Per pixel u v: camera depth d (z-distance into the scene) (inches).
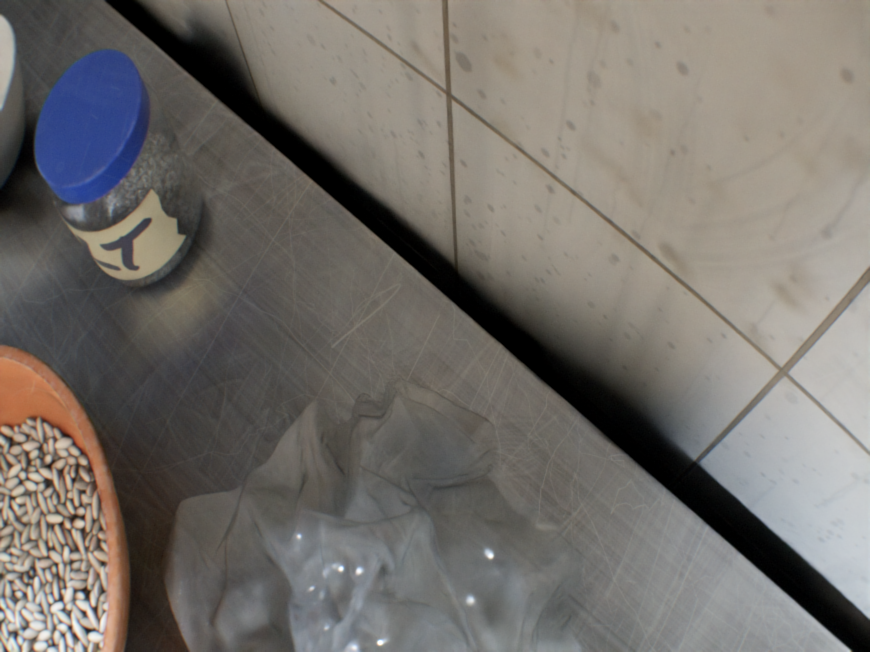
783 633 16.57
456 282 21.93
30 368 15.06
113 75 15.96
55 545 15.85
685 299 13.92
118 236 16.87
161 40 25.52
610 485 17.71
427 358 18.63
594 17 10.35
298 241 19.55
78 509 16.23
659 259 13.62
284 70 19.63
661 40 9.74
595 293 16.37
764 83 8.89
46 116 15.72
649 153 11.68
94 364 18.63
